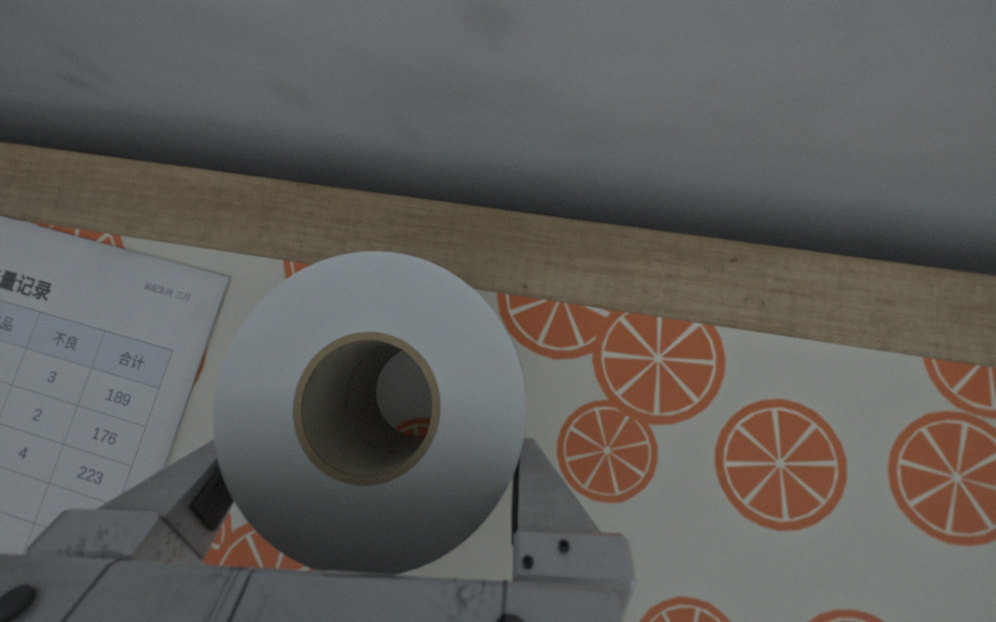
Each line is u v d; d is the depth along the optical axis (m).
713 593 0.164
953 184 0.165
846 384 0.171
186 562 0.111
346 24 0.132
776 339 0.175
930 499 0.164
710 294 0.180
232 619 0.071
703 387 0.174
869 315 0.175
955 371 0.169
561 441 0.175
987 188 0.164
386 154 0.222
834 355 0.172
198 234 0.198
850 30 0.106
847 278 0.177
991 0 0.093
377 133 0.200
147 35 0.154
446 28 0.127
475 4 0.117
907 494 0.164
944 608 0.159
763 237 0.251
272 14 0.133
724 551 0.166
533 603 0.072
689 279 0.181
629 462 0.172
